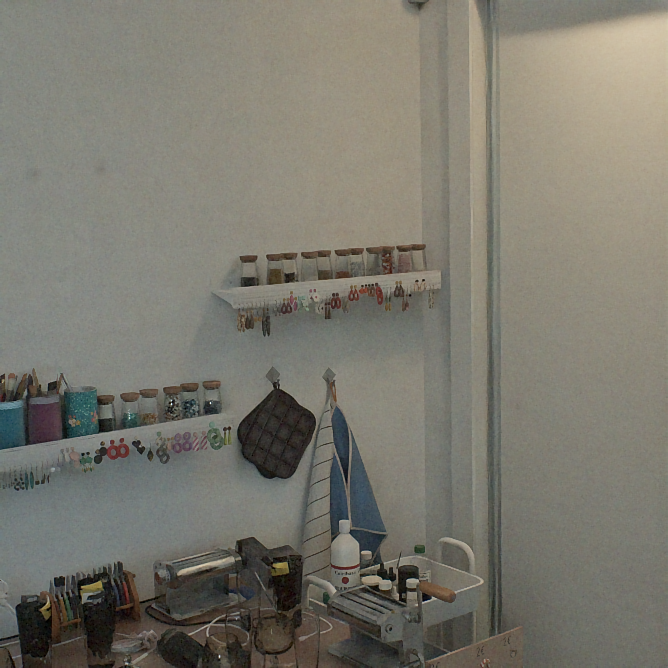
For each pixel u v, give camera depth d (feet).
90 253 8.813
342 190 10.294
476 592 9.779
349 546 9.733
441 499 11.098
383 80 10.478
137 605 8.892
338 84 10.160
